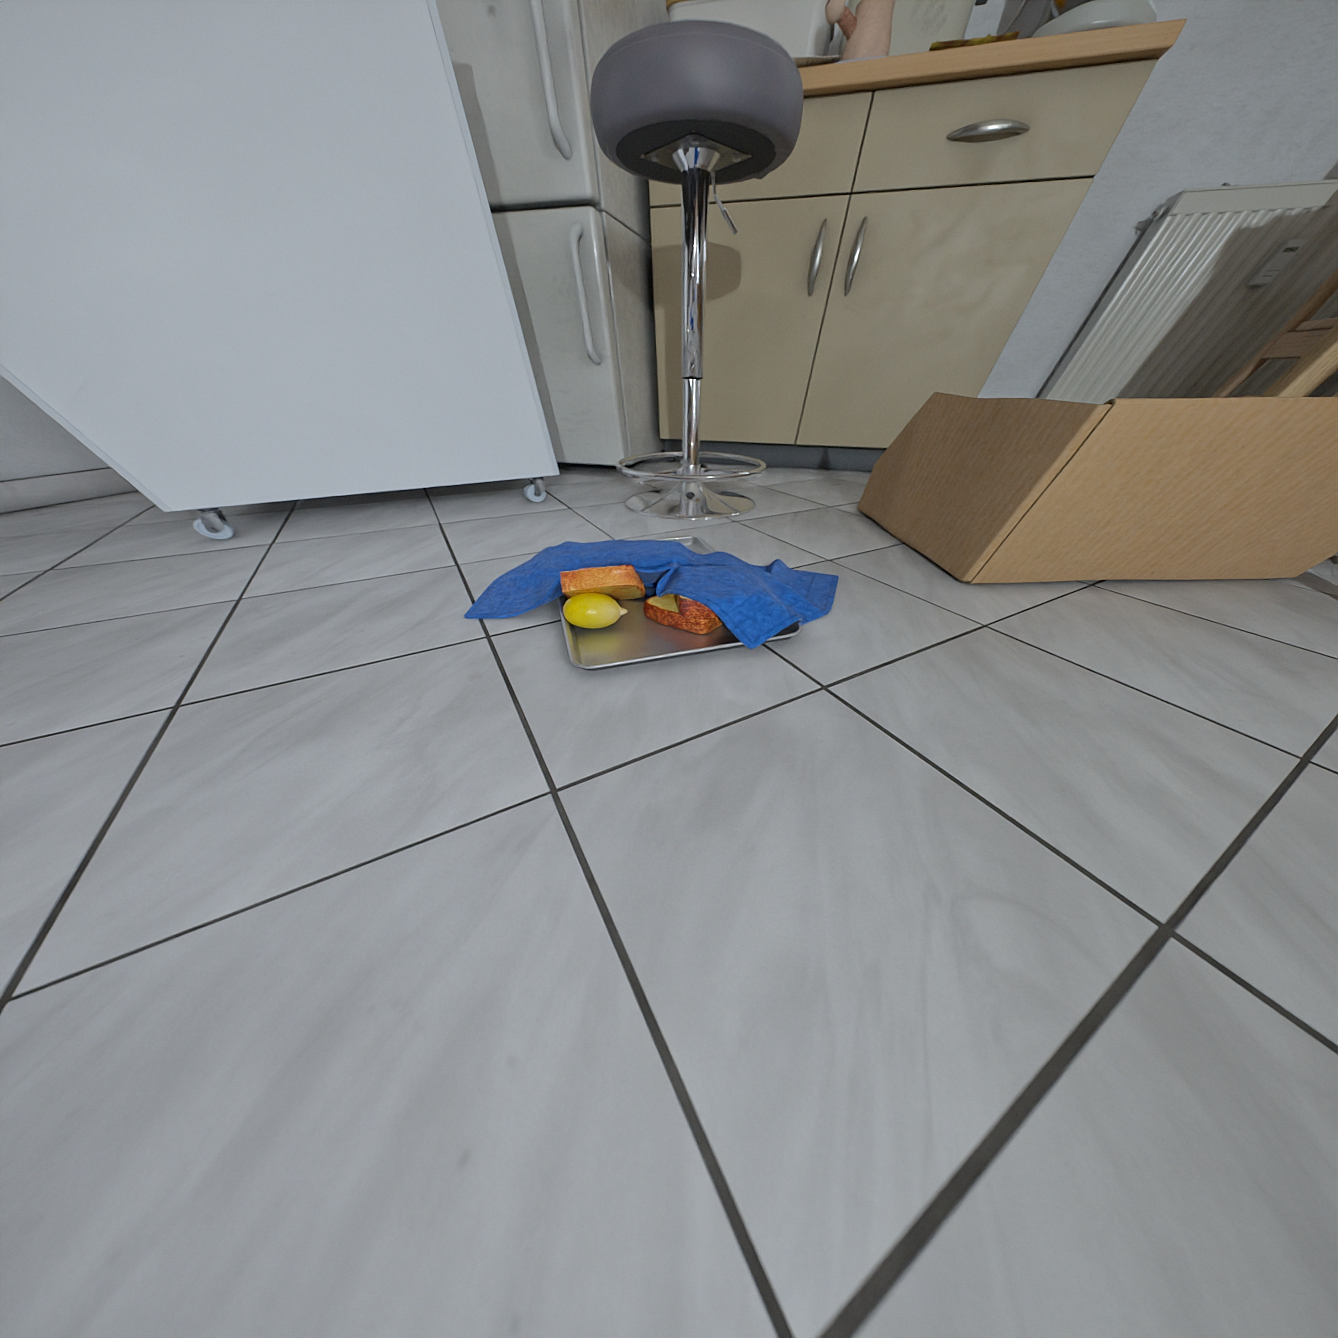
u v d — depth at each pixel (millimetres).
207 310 573
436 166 578
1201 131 896
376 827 292
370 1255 151
